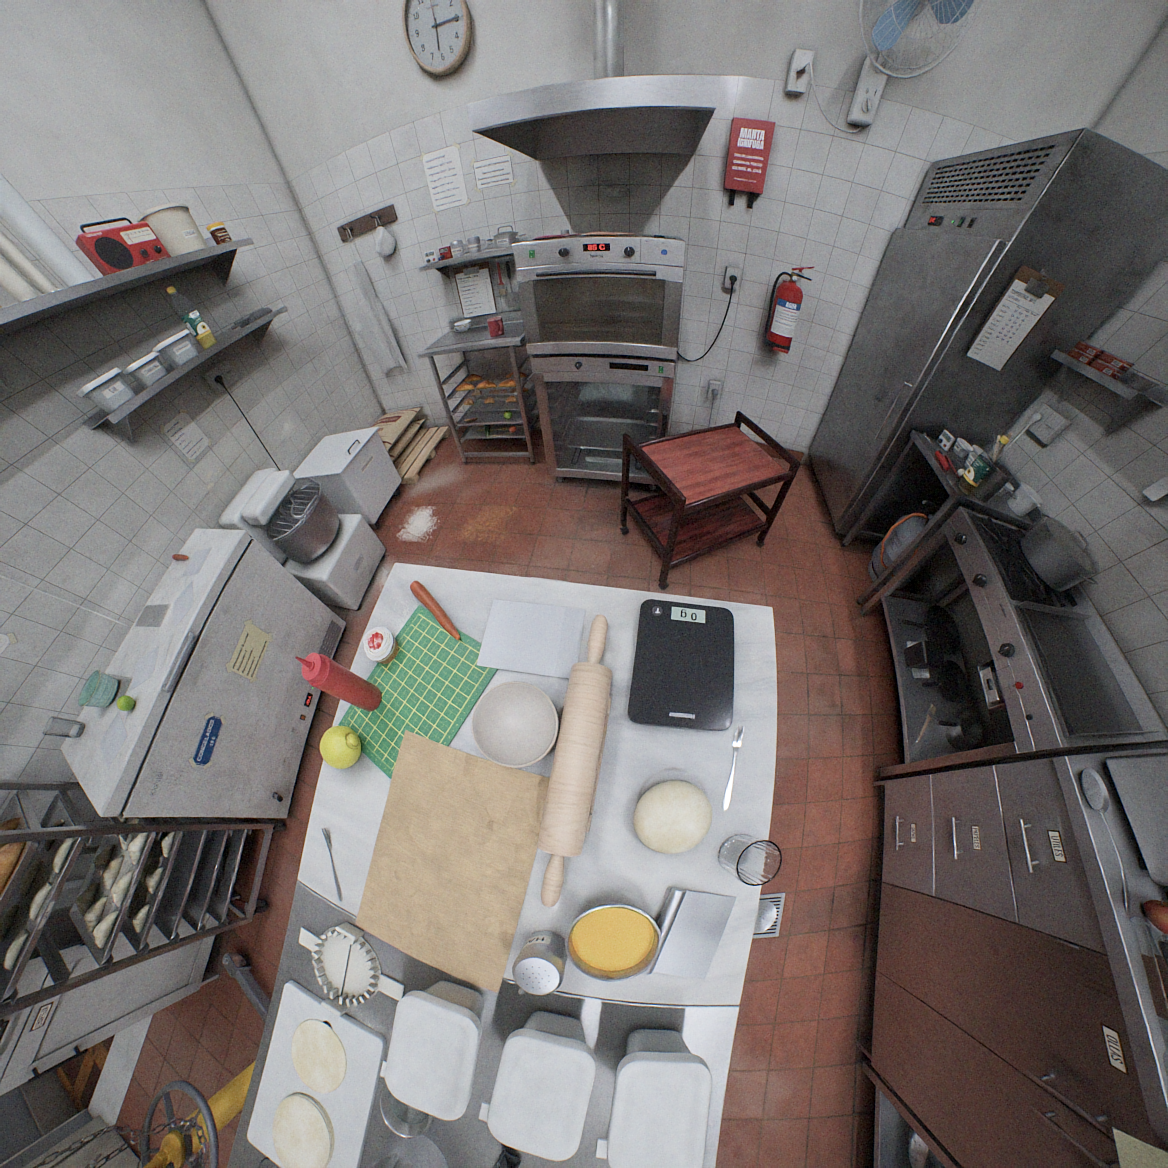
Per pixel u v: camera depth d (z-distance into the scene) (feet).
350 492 5.333
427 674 1.890
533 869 1.346
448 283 4.658
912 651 3.591
